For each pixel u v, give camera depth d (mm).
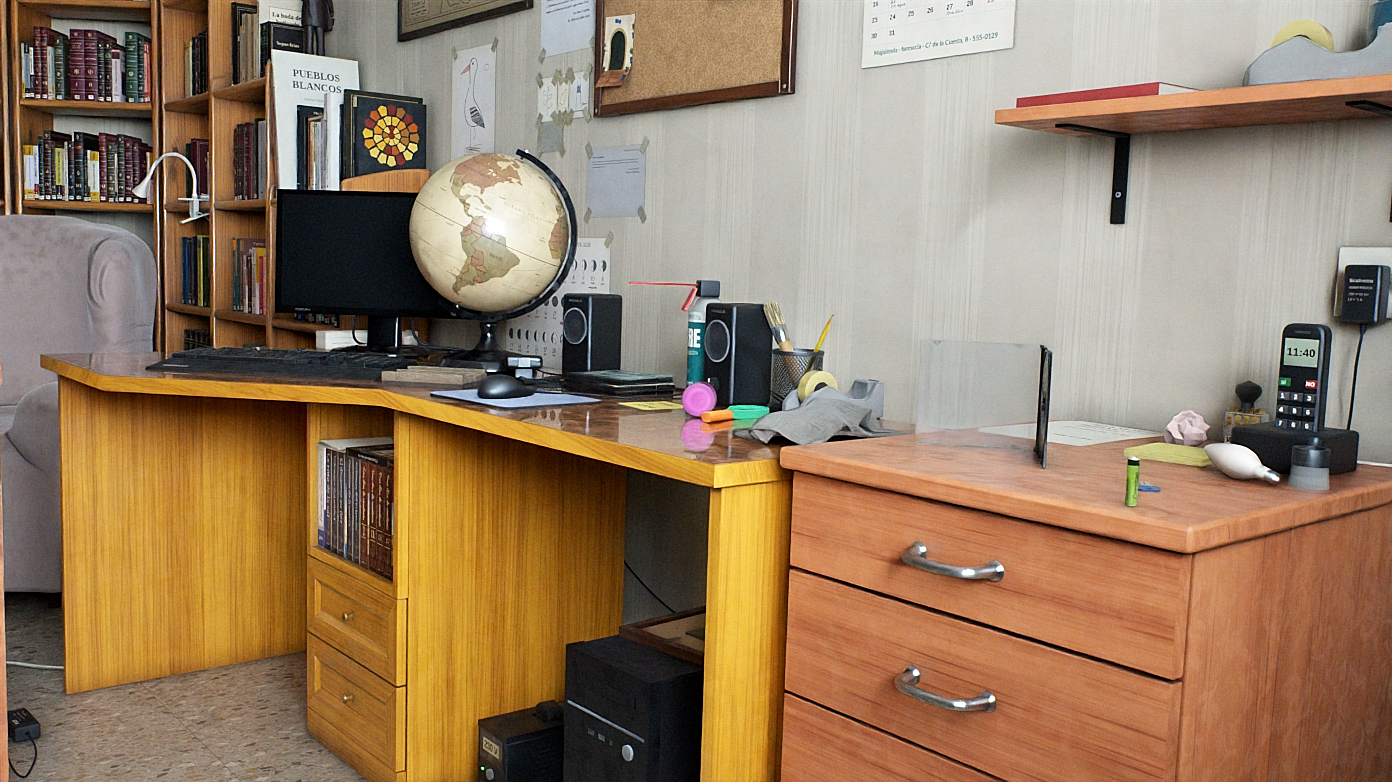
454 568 2122
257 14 3528
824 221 2107
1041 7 1757
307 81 3383
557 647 2281
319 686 2347
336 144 3133
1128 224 1666
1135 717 1074
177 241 4154
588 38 2624
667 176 2435
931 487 1225
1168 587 1045
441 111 3140
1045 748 1147
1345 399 1457
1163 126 1563
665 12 2402
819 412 1570
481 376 2167
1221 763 1117
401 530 2049
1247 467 1242
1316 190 1473
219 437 2703
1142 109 1429
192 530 2685
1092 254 1710
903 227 1972
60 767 2197
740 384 1920
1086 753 1114
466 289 2329
